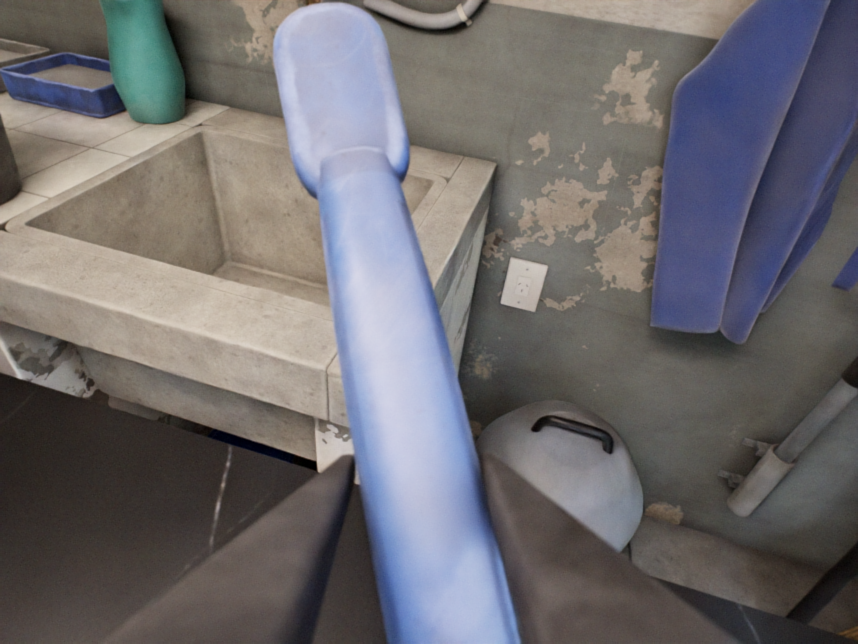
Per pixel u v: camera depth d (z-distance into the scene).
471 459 0.138
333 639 0.340
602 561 0.093
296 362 0.512
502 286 1.088
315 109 0.174
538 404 1.069
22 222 0.648
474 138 0.920
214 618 0.077
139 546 0.373
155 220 0.861
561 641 0.074
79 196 0.716
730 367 1.048
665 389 1.126
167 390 0.761
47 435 0.435
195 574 0.089
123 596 0.347
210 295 0.573
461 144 0.933
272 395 0.555
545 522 0.108
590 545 0.098
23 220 0.652
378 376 0.139
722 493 1.262
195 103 1.013
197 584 0.086
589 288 1.032
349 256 0.153
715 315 0.861
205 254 1.006
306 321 0.556
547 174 0.921
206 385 0.721
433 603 0.124
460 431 0.138
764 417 1.096
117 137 0.862
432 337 0.145
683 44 0.752
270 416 0.724
